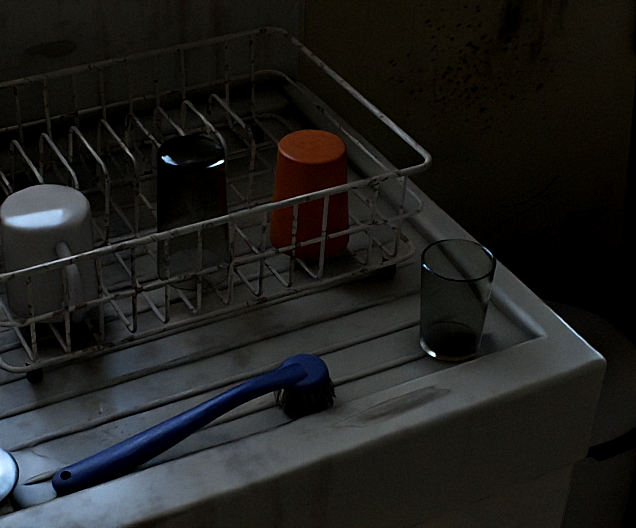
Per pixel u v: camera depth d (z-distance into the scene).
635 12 1.851
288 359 1.124
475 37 1.735
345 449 1.072
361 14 1.627
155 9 1.440
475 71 1.766
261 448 1.069
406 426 1.095
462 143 1.824
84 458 1.073
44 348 1.185
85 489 1.026
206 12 1.473
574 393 1.173
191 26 1.474
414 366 1.181
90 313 1.228
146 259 1.300
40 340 1.192
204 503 1.020
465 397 1.126
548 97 1.857
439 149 1.809
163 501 1.017
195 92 1.523
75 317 1.134
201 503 1.019
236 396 1.082
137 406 1.123
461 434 1.125
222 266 1.160
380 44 1.666
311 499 1.075
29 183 1.406
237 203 1.383
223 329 1.215
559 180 1.958
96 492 1.022
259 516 1.055
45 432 1.097
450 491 1.161
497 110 1.823
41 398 1.131
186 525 1.020
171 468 1.047
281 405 1.134
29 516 0.999
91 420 1.108
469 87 1.776
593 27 1.827
